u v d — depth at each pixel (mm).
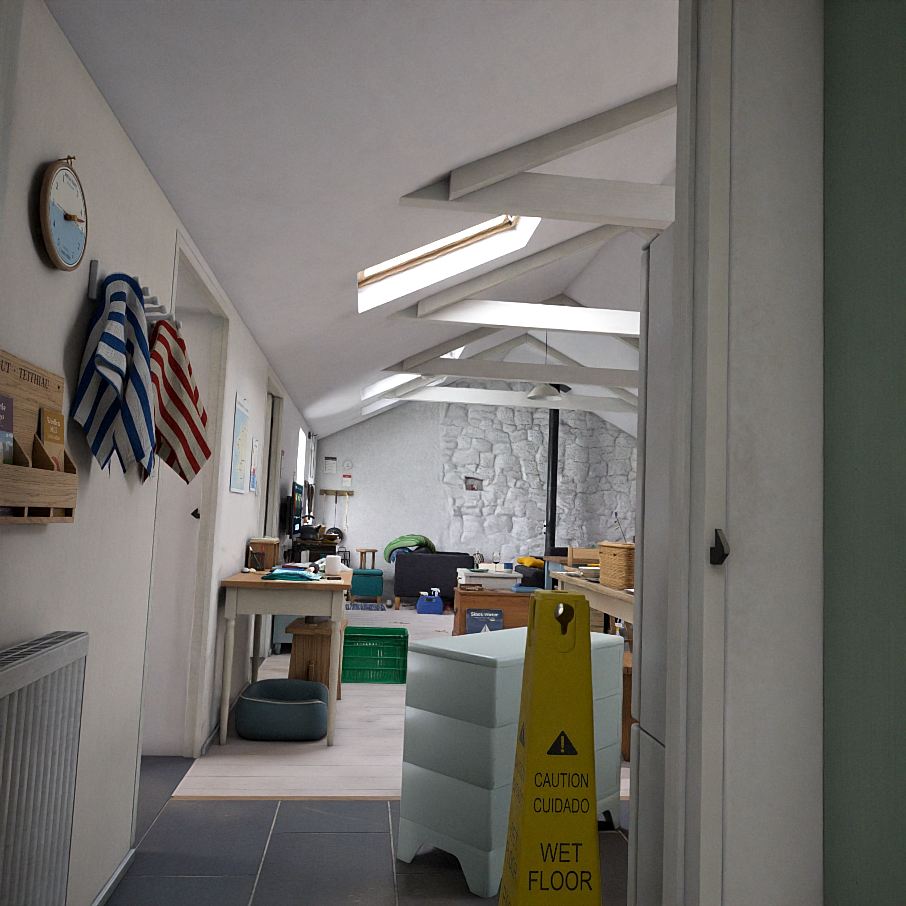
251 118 2122
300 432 7681
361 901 2119
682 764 1031
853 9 1023
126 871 2225
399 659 4921
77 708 1520
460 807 2255
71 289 1636
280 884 2196
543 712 1503
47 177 1432
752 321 1045
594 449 10216
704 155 1075
